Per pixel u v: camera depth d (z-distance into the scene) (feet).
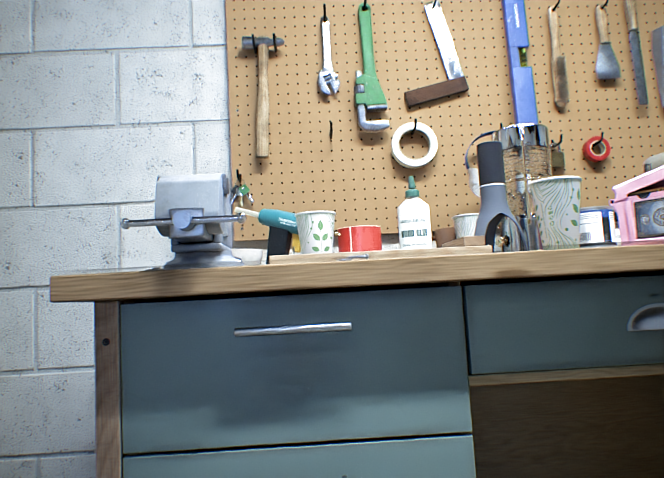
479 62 4.871
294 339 2.862
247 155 4.724
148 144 4.781
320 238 3.557
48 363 4.574
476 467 4.526
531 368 2.884
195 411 2.811
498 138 4.099
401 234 3.645
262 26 4.844
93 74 4.831
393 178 4.742
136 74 4.847
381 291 2.901
